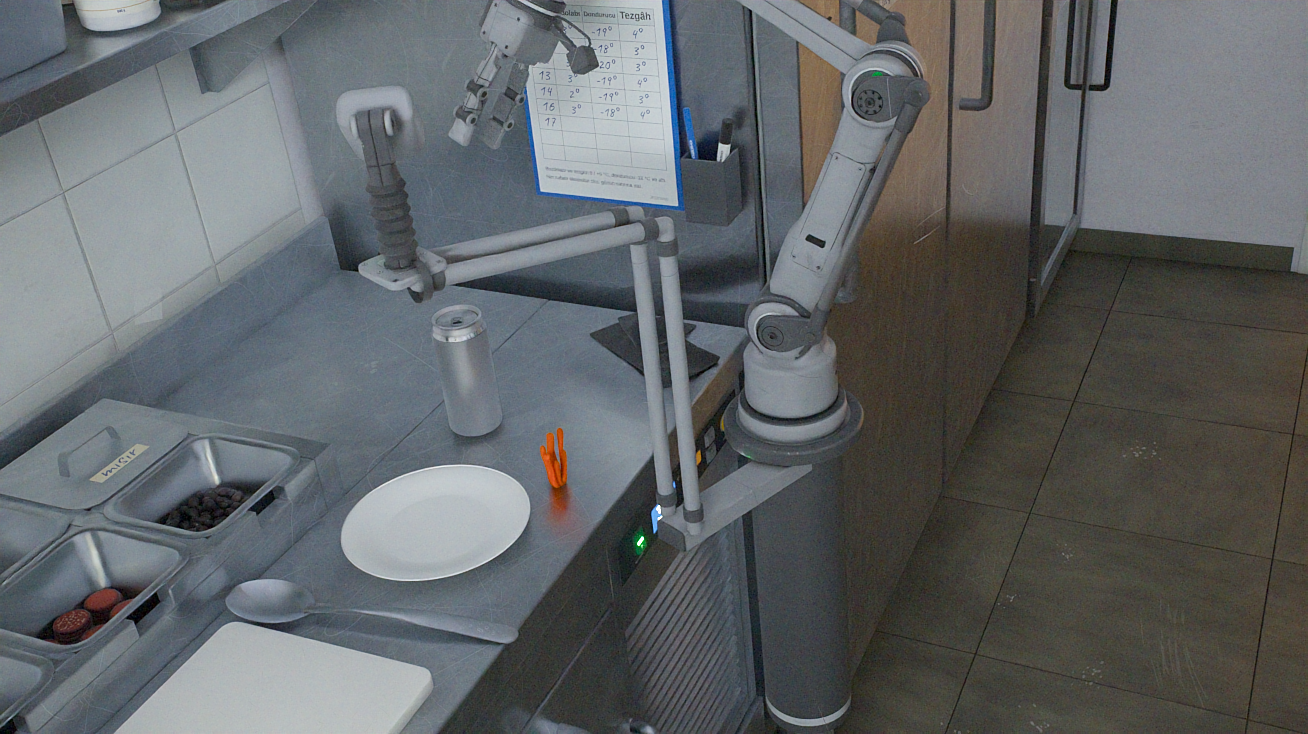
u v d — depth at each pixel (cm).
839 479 174.3
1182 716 245.7
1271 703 246.7
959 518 296.9
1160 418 321.4
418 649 142.9
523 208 202.7
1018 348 352.6
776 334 161.2
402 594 150.6
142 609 144.1
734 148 182.8
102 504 157.8
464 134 156.6
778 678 189.3
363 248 220.3
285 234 214.6
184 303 197.8
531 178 199.3
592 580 163.6
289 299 210.4
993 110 273.3
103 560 154.6
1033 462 311.4
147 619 143.4
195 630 148.1
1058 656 260.2
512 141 197.4
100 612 152.4
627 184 190.6
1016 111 292.4
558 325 198.1
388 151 119.4
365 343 198.9
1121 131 372.4
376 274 124.5
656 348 149.7
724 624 213.1
